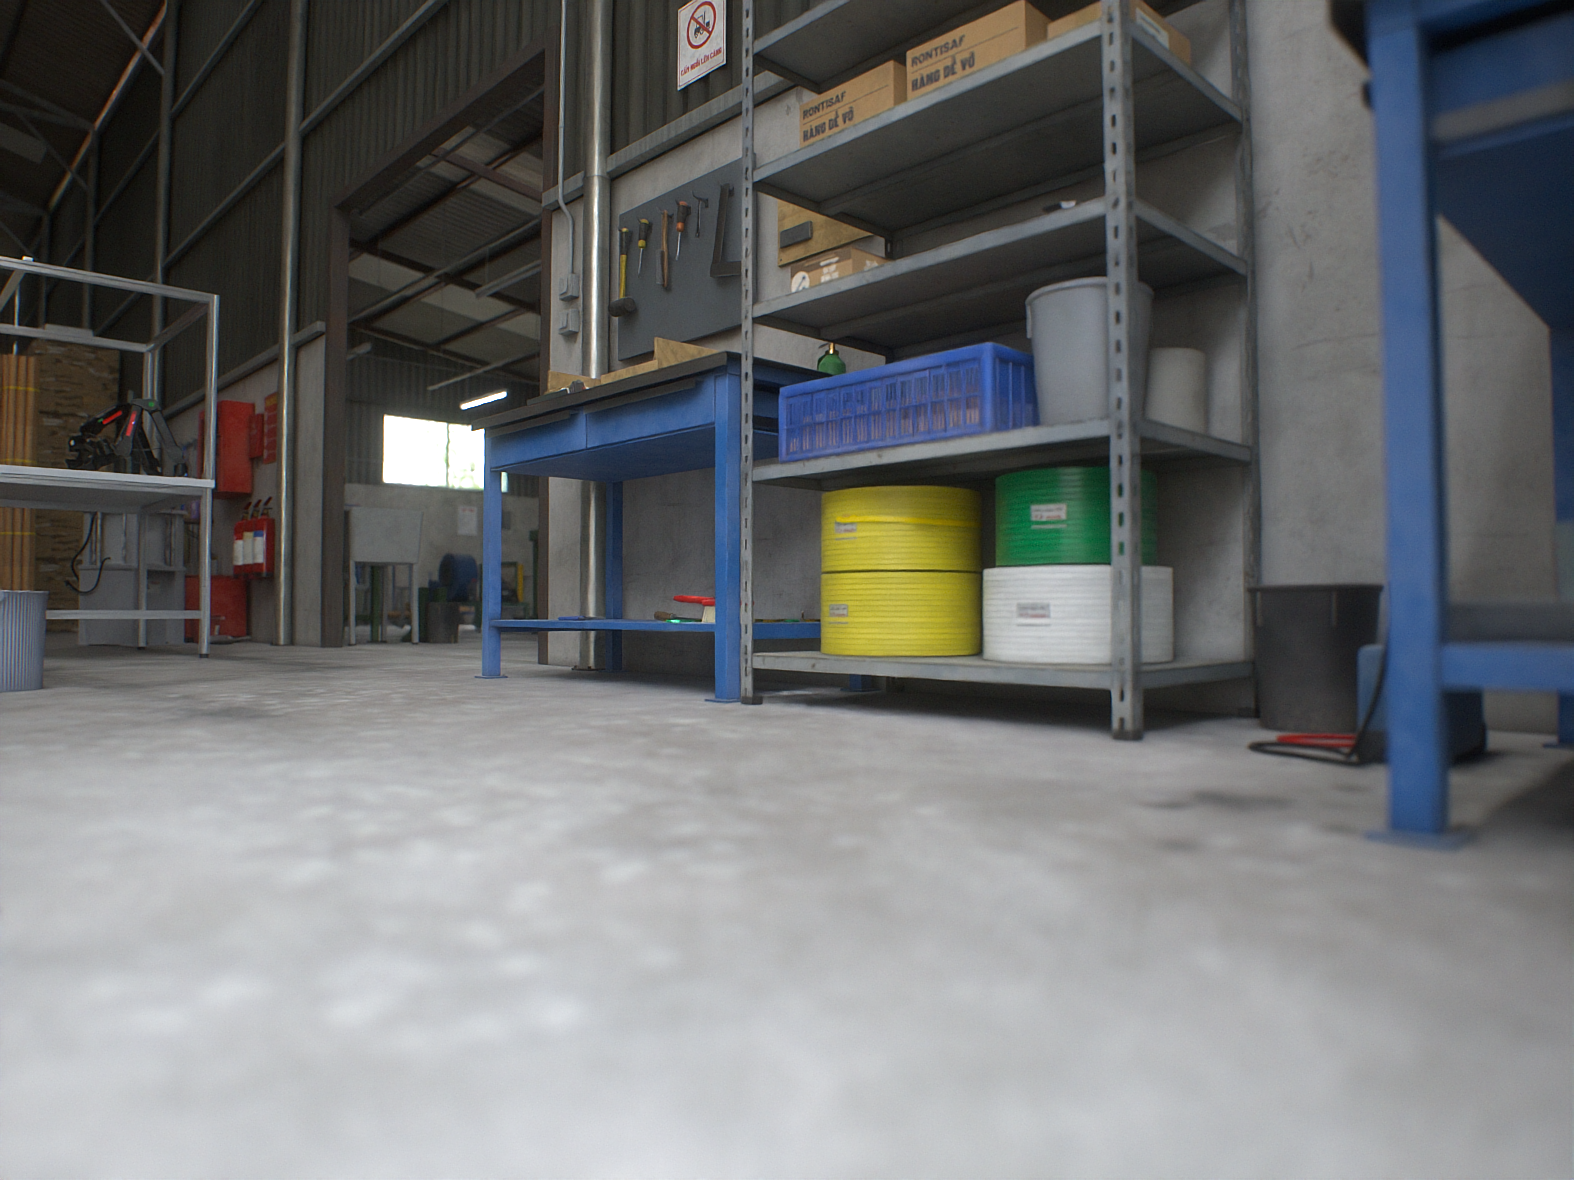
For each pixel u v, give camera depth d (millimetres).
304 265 6470
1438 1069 491
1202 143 2283
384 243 11355
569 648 4112
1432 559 977
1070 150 2363
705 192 3483
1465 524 1905
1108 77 1804
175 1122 440
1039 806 1187
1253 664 2126
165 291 4609
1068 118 2156
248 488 7027
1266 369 2179
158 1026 544
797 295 2367
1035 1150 425
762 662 2432
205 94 8336
